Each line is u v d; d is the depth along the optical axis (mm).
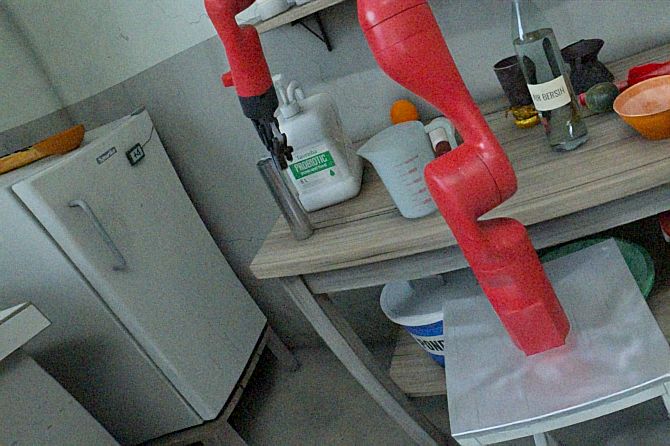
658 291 1369
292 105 1116
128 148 1190
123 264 991
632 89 1121
